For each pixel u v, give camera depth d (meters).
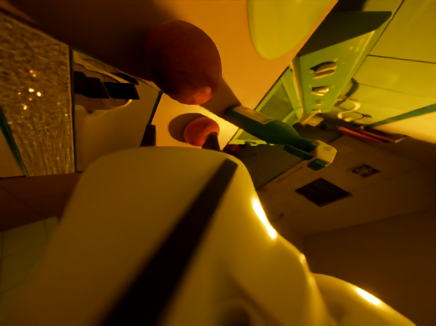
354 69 0.342
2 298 0.769
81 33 0.086
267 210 2.628
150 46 0.090
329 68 0.316
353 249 1.545
